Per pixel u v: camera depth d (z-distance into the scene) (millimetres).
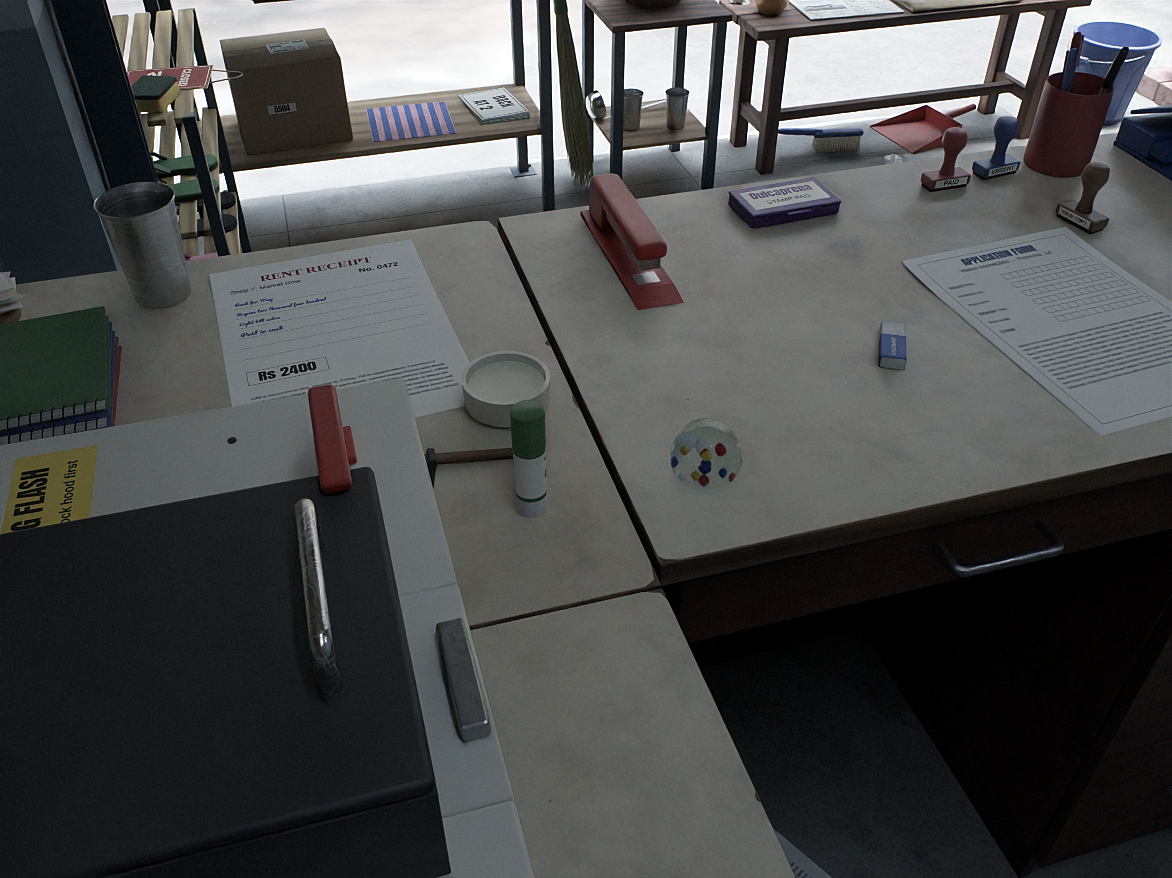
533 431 737
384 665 453
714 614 858
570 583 740
